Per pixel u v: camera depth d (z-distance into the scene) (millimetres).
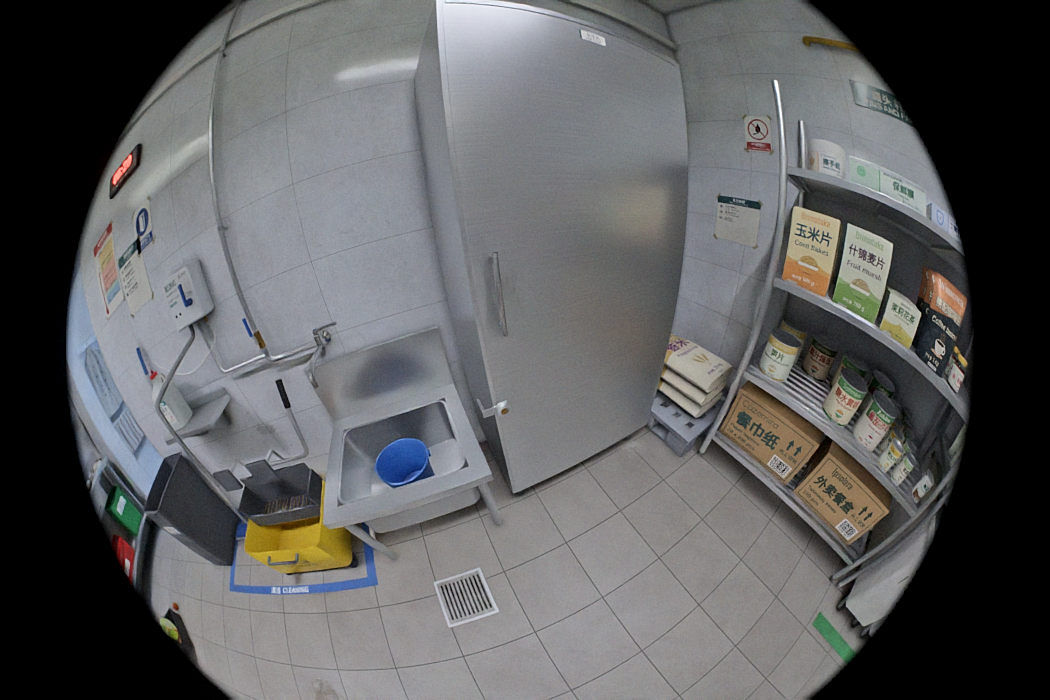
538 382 802
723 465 1129
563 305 708
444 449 1199
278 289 717
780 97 309
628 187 615
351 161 647
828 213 559
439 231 778
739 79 574
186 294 437
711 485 1052
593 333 807
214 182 374
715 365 1228
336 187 668
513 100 405
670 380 1383
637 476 1203
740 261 1145
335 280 815
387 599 728
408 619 662
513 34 309
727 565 684
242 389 766
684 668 361
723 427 1086
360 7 272
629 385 1039
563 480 1251
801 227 512
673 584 702
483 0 230
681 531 898
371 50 434
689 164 1178
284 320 774
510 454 914
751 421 922
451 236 611
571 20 309
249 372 763
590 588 772
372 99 557
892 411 274
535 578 839
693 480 1107
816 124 371
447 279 893
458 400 1115
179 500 434
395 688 362
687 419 1300
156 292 368
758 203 903
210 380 660
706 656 370
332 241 749
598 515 1059
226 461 808
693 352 1356
